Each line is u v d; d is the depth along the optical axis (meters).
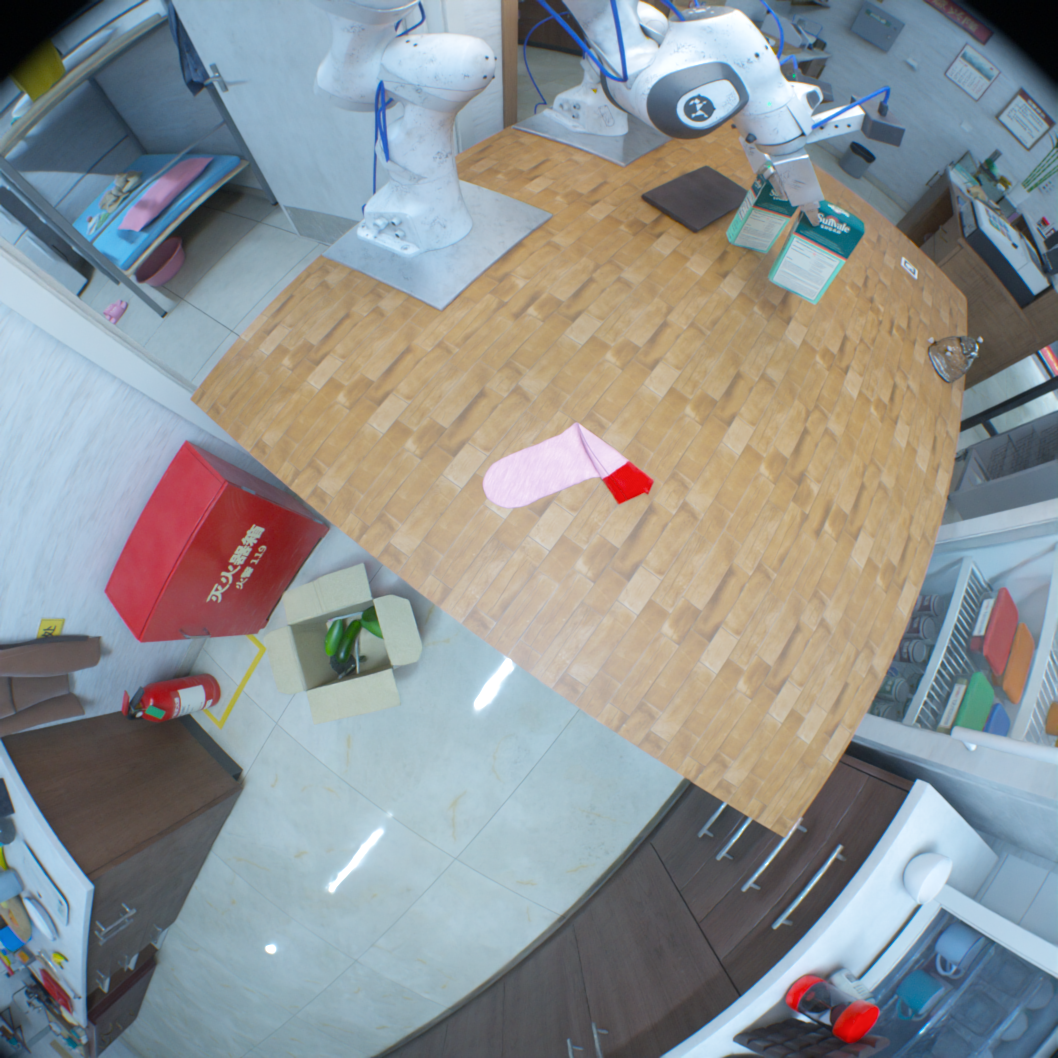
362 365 0.581
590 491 0.568
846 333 0.611
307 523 1.161
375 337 0.586
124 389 0.540
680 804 1.232
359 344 0.585
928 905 0.384
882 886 0.419
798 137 0.236
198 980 1.100
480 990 1.179
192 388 0.744
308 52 0.427
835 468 0.581
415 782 1.271
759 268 0.619
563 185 0.629
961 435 1.452
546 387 0.581
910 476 0.586
